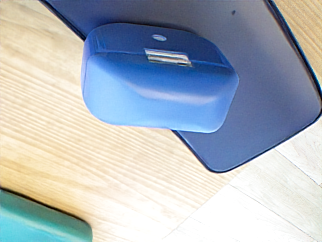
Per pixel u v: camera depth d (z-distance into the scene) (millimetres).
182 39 133
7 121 222
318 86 162
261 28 139
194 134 187
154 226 298
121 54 119
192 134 187
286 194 1313
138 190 268
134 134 230
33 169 252
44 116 220
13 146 237
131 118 124
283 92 164
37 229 264
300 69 154
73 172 255
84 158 245
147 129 227
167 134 230
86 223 286
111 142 235
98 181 261
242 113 176
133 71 114
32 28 177
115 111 124
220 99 119
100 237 309
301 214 1397
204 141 191
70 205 280
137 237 309
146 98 117
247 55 150
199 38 136
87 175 257
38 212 264
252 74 158
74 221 279
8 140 233
